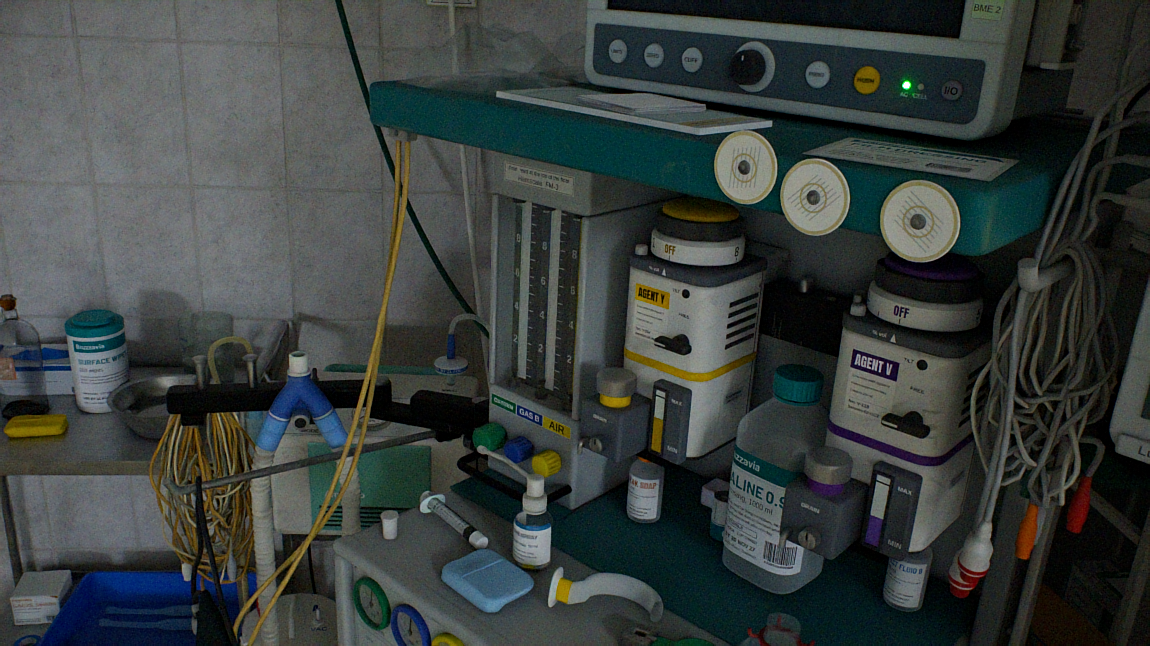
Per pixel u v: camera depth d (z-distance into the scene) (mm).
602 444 956
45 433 1816
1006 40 667
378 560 979
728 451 1135
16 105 1969
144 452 1782
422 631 939
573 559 997
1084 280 657
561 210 1028
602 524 1056
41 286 2105
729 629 895
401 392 1750
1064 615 2168
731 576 975
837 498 815
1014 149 714
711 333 936
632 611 920
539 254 1065
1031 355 710
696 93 848
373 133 2060
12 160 2006
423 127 872
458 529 1023
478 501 1089
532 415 1089
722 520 1026
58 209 2051
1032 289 619
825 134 736
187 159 2042
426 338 2235
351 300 2185
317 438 1649
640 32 872
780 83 790
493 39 2016
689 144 683
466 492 1106
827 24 756
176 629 2153
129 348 2174
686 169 689
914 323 786
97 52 1949
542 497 959
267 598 1249
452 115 842
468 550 1003
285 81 2005
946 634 902
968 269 786
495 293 1087
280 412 1154
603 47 904
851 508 819
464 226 2151
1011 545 860
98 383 1898
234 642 1029
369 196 2107
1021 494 737
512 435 1121
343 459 1013
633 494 1053
